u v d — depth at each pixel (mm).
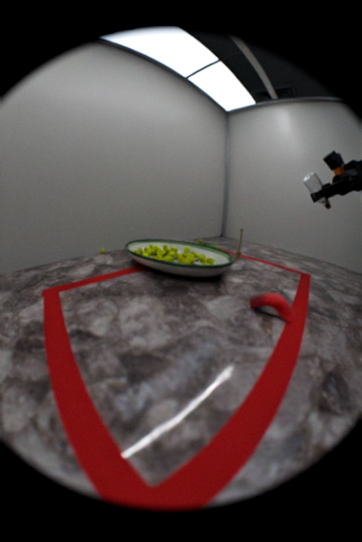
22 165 265
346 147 312
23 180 286
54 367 115
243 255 578
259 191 800
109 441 64
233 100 1219
